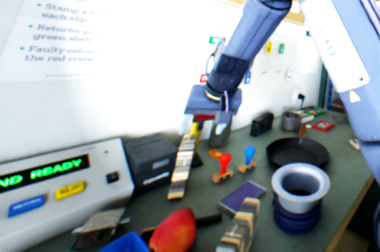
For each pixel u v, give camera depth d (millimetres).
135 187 474
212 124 755
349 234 1096
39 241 355
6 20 427
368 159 187
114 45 567
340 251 996
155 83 652
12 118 434
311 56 1434
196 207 468
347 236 1083
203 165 624
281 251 391
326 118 1201
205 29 786
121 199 446
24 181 395
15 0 436
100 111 547
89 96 529
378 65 188
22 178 397
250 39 340
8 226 338
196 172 588
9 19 430
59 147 488
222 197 507
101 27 545
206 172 593
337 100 1689
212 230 417
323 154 740
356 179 646
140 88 619
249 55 376
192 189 521
